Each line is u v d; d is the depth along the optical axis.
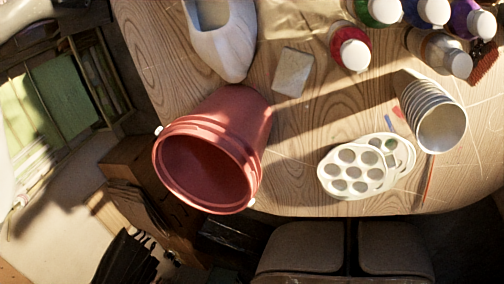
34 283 0.912
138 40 0.453
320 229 1.087
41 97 1.069
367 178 0.455
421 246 0.837
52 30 1.144
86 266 1.355
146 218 1.498
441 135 0.236
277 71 0.391
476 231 1.291
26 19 0.358
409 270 0.732
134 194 1.449
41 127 1.082
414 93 0.242
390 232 0.931
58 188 1.260
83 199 1.451
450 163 0.382
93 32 1.269
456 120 0.212
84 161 1.495
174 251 2.145
